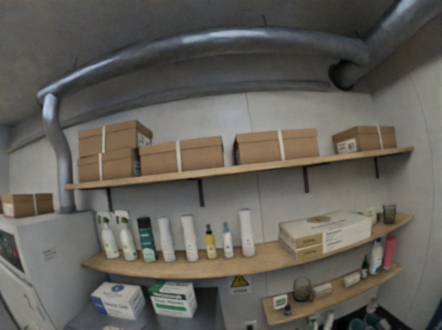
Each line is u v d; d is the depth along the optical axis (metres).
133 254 0.715
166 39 0.572
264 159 0.666
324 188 0.889
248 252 0.716
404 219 0.624
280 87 0.886
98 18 0.464
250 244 0.720
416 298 0.436
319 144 0.905
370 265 0.757
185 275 0.599
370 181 0.894
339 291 0.707
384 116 0.849
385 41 0.458
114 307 0.486
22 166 0.876
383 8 0.418
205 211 0.876
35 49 0.398
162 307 0.556
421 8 0.172
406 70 0.567
